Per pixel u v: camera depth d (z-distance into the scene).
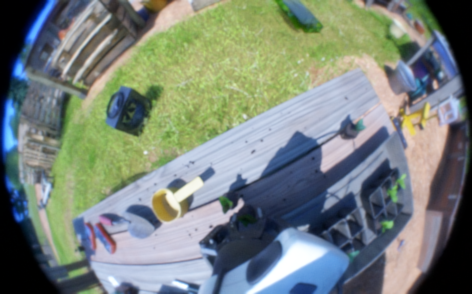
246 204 0.322
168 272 0.309
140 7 1.700
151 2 1.257
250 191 0.325
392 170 0.228
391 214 0.214
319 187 0.304
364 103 0.316
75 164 1.183
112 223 0.324
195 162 0.354
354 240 0.250
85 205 1.113
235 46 1.119
